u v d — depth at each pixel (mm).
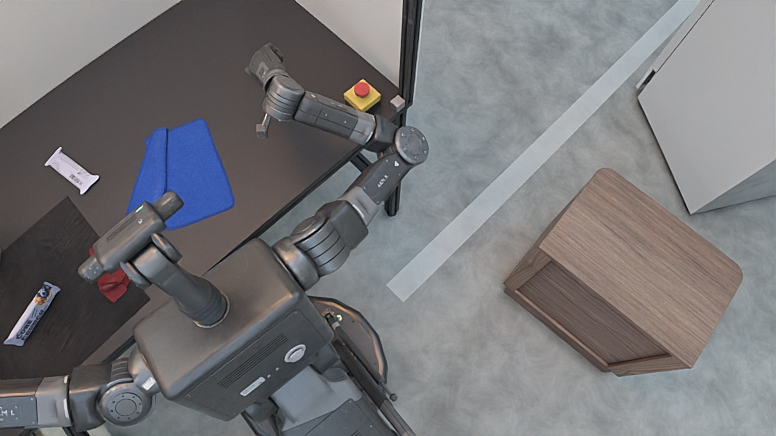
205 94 1280
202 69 1309
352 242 942
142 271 633
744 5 1532
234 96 1279
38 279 1093
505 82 2288
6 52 1110
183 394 764
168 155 1213
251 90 1286
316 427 1111
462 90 2266
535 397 1795
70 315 1066
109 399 782
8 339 987
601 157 2158
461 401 1786
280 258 877
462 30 2393
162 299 1086
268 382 933
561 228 1442
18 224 1141
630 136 2201
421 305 1910
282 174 1201
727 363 1846
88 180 1174
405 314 1896
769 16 1445
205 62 1317
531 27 2412
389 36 1148
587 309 1539
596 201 1476
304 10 1387
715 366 1841
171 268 658
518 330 1882
